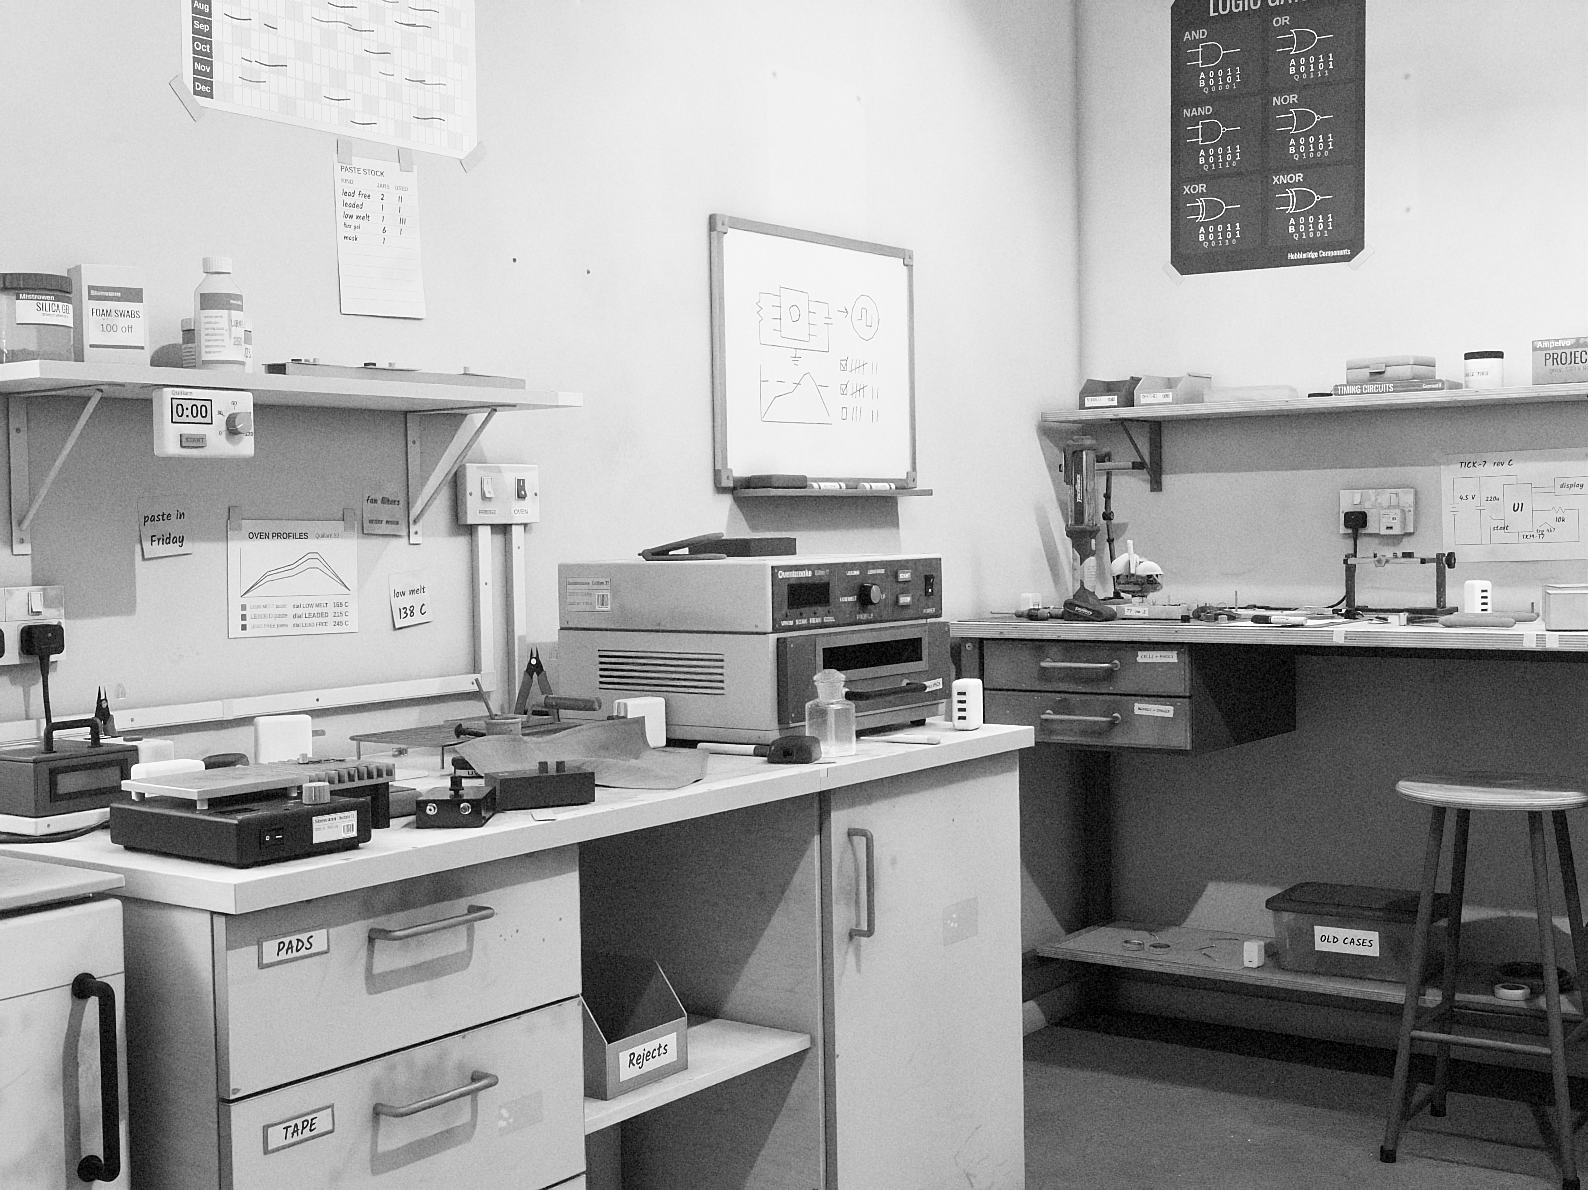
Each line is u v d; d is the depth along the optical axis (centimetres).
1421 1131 338.5
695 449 318.9
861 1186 248.8
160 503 235.9
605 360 300.9
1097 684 361.3
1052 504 416.7
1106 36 420.1
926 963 261.0
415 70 268.8
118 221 231.0
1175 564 415.3
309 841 178.3
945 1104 265.1
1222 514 408.5
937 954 263.3
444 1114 190.0
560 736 248.5
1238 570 406.9
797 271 339.5
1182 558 414.3
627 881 261.9
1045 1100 360.6
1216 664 360.0
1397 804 388.9
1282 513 400.7
